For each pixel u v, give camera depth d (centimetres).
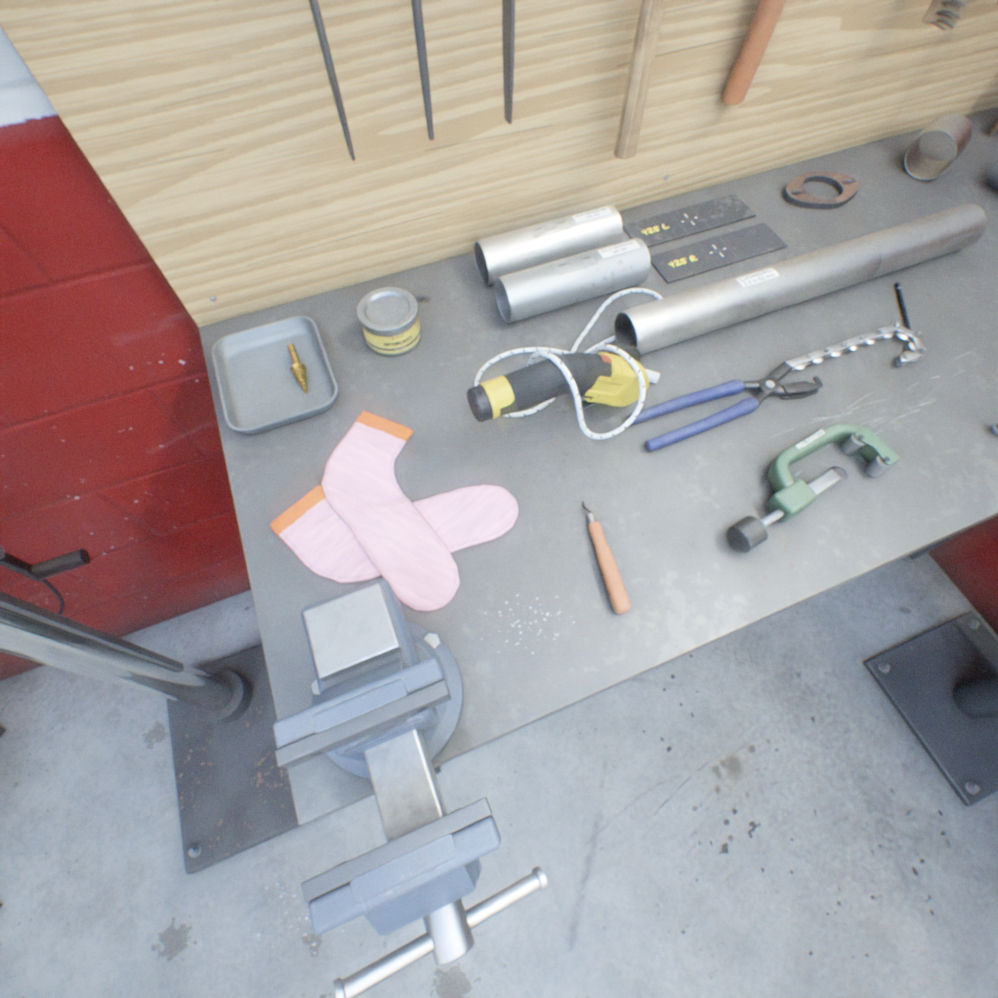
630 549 62.3
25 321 71.3
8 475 90.3
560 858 123.8
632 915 118.8
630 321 76.7
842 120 93.7
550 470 67.4
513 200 81.9
